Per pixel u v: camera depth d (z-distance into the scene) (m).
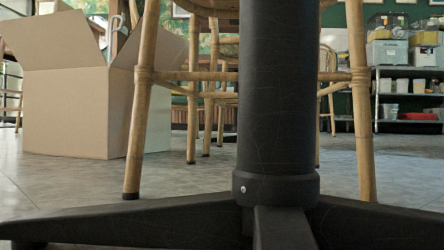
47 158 1.039
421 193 0.617
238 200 0.291
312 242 0.214
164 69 1.290
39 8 4.801
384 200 0.559
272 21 0.275
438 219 0.290
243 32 0.295
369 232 0.290
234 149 1.498
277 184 0.272
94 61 1.039
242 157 0.295
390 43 4.089
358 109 0.514
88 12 4.782
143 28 0.551
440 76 4.385
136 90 0.543
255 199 0.278
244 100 0.292
